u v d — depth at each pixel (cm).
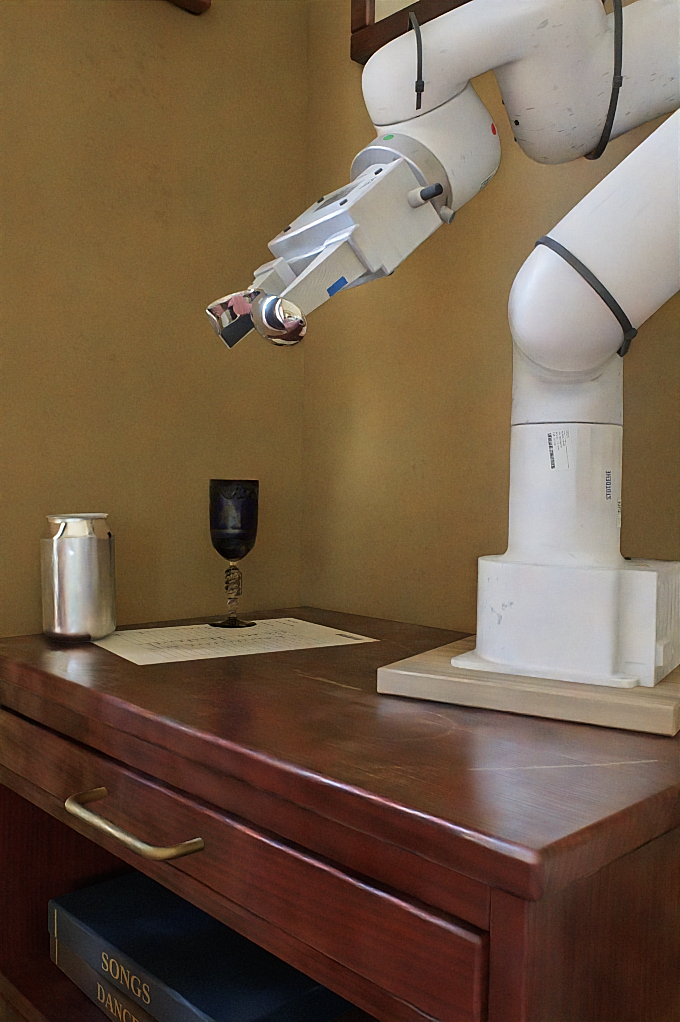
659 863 45.2
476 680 58.6
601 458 61.5
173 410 99.3
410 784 43.2
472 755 48.1
